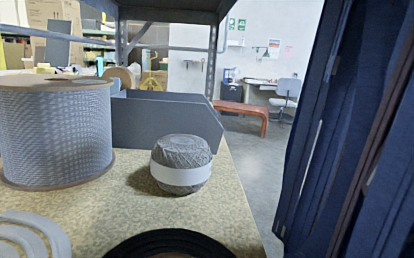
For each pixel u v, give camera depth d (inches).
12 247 9.86
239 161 105.59
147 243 8.23
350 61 7.43
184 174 13.72
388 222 4.92
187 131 20.65
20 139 13.28
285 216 10.12
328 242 8.36
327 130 8.42
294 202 9.64
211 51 43.91
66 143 14.04
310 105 8.47
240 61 201.51
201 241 8.49
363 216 5.51
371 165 5.75
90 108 14.66
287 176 9.83
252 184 86.61
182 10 41.48
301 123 8.94
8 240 10.41
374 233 5.21
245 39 196.39
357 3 7.48
